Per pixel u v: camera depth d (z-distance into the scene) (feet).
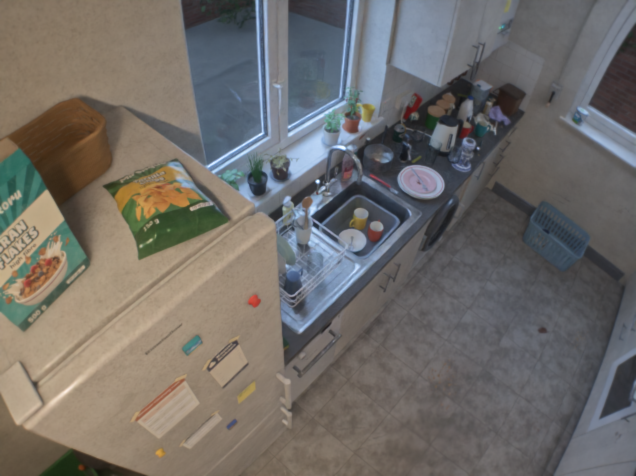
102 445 2.361
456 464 6.980
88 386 1.922
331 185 6.886
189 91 3.977
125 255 2.326
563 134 8.777
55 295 2.087
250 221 2.535
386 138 8.025
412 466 6.985
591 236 9.778
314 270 5.949
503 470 6.844
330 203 6.967
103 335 2.019
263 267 2.752
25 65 2.427
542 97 8.611
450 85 9.618
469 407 7.704
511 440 7.225
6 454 4.515
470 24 5.758
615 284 9.678
